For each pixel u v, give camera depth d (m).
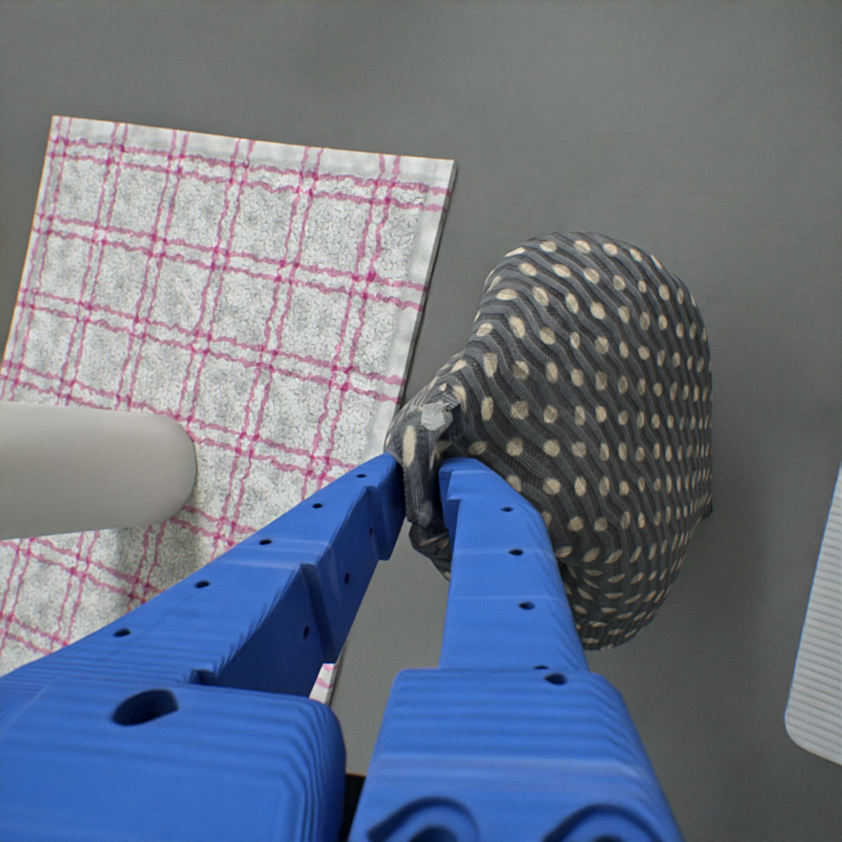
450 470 0.109
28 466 0.259
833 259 0.229
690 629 0.237
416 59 0.303
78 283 0.376
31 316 0.389
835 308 0.228
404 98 0.304
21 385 0.387
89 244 0.375
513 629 0.073
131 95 0.375
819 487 0.225
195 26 0.359
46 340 0.382
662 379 0.169
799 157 0.236
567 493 0.138
